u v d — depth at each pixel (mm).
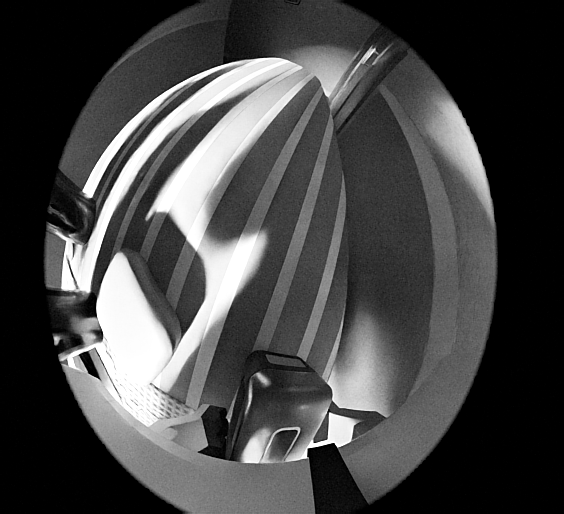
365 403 85
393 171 150
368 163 228
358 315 156
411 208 110
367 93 251
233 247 88
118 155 62
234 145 96
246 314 86
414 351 65
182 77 505
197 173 86
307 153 114
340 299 106
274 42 892
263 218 96
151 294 58
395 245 130
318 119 129
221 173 91
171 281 75
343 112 568
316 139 121
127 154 67
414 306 83
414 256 98
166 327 57
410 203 113
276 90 120
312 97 137
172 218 79
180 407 62
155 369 50
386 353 95
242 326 85
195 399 68
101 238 56
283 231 98
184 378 69
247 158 98
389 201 154
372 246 172
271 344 88
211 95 96
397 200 138
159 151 78
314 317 98
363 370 111
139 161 72
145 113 72
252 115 104
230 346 81
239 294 86
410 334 77
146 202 73
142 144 72
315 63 1105
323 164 118
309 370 52
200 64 533
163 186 78
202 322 78
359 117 313
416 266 93
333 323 102
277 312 91
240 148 97
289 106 120
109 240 60
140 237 71
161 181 78
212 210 87
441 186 57
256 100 109
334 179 119
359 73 404
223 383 76
